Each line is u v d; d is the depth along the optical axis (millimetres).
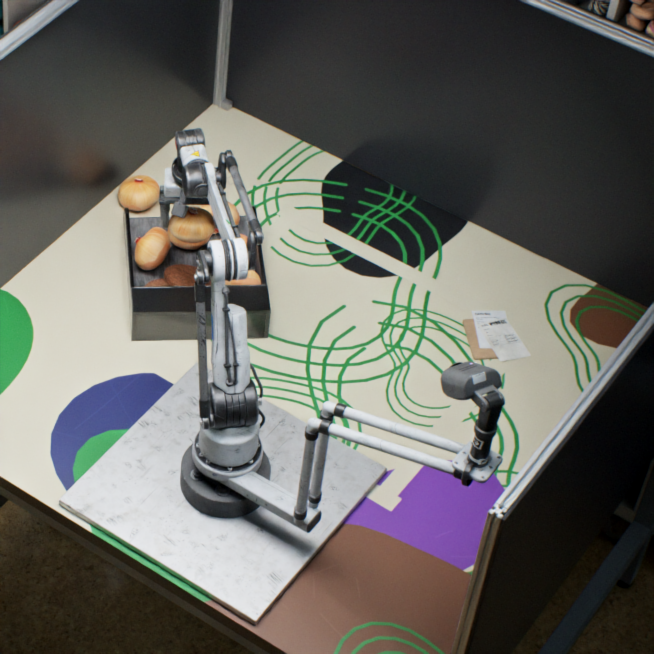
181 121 3855
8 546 4045
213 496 3133
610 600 3988
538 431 3331
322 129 3809
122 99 3595
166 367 3415
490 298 3561
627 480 3167
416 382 3405
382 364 3434
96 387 3377
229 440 3058
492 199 3634
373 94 3662
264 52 3780
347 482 3220
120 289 3552
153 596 3964
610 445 2859
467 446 2775
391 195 3757
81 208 3666
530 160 3513
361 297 3554
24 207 3474
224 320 2972
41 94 3331
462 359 3448
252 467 3110
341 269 3605
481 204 3660
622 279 3550
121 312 3510
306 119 3821
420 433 2814
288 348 3456
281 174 3793
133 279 3471
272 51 3764
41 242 3594
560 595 3994
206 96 3898
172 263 3593
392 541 3152
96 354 3433
